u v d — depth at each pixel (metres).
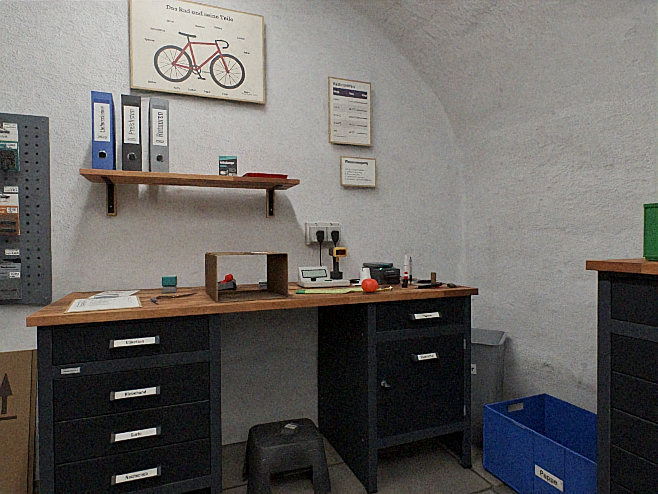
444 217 2.574
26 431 1.676
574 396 1.912
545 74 1.867
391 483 1.746
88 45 1.839
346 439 1.881
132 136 1.666
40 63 1.772
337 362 1.971
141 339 1.324
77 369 1.284
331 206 2.287
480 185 2.475
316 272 1.992
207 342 1.430
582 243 1.863
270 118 2.153
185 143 1.993
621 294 1.175
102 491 1.315
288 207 2.197
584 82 1.748
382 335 1.688
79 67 1.824
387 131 2.415
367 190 2.371
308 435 1.727
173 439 1.392
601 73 1.677
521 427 1.641
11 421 1.663
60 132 1.805
